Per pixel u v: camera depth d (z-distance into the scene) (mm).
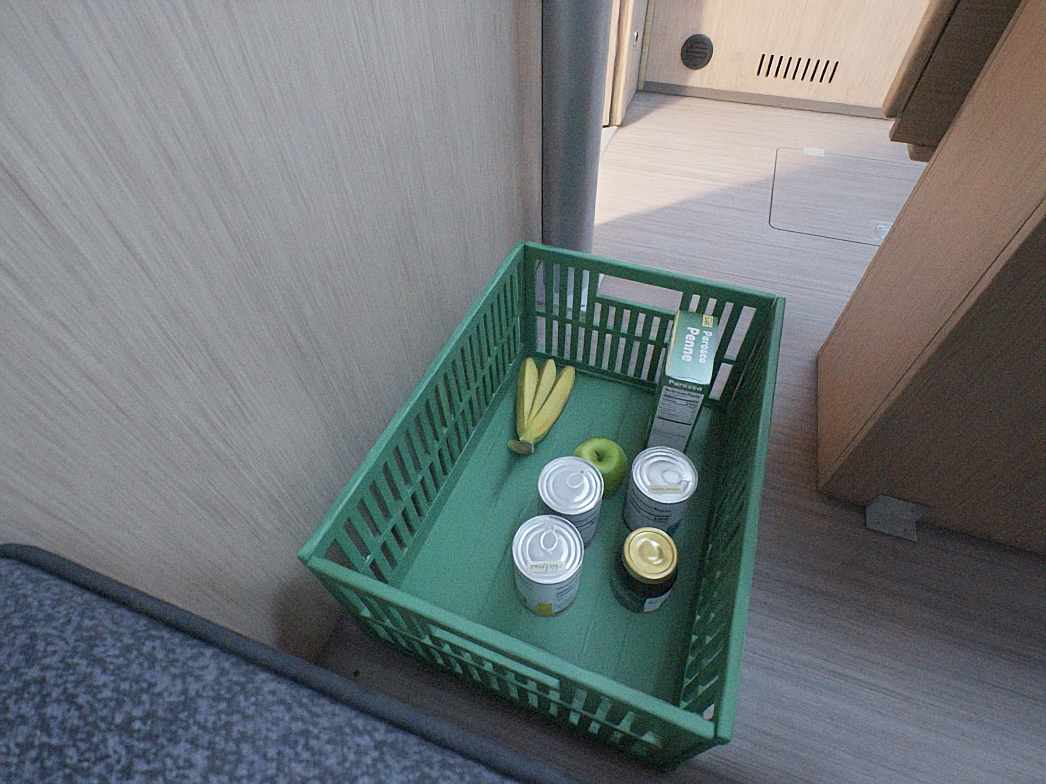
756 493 457
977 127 529
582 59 684
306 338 438
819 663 581
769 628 605
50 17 227
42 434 264
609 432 773
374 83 441
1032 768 517
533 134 842
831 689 564
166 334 316
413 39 477
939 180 585
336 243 445
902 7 1291
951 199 545
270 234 374
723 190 1236
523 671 423
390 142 483
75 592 210
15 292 239
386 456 506
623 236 1120
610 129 1447
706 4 1417
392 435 506
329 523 445
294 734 169
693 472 606
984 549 662
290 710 176
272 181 364
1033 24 474
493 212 762
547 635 592
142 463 322
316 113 387
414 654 569
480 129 654
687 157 1344
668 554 552
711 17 1434
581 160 789
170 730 165
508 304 722
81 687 173
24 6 218
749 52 1462
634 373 809
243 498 414
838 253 1069
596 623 600
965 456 581
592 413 797
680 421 641
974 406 530
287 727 170
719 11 1418
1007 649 587
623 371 815
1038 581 635
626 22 1269
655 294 994
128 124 267
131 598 212
